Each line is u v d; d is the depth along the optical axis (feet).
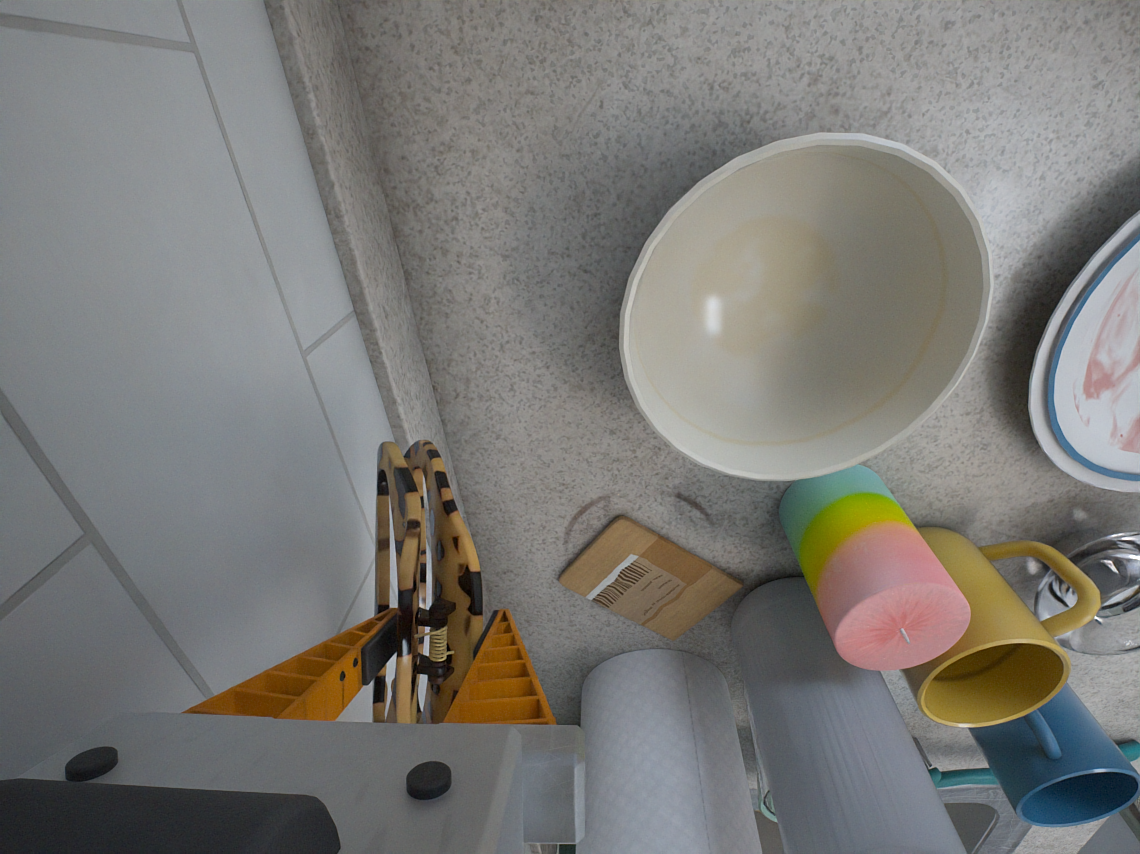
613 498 1.157
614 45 0.754
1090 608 0.898
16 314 0.331
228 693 0.388
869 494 0.991
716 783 1.122
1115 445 0.977
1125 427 0.978
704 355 0.936
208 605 0.476
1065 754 1.116
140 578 0.409
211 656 0.474
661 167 0.832
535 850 1.681
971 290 0.695
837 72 0.755
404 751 0.259
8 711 0.309
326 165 0.700
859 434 0.833
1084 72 0.735
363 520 0.781
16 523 0.323
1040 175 0.806
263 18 0.607
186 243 0.479
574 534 1.212
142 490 0.418
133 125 0.426
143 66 0.438
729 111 0.789
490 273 0.929
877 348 0.867
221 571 0.496
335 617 0.685
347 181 0.742
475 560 0.523
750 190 0.784
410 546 0.493
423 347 1.003
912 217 0.735
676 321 0.902
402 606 0.480
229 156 0.542
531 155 0.832
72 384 0.366
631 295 0.701
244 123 0.567
